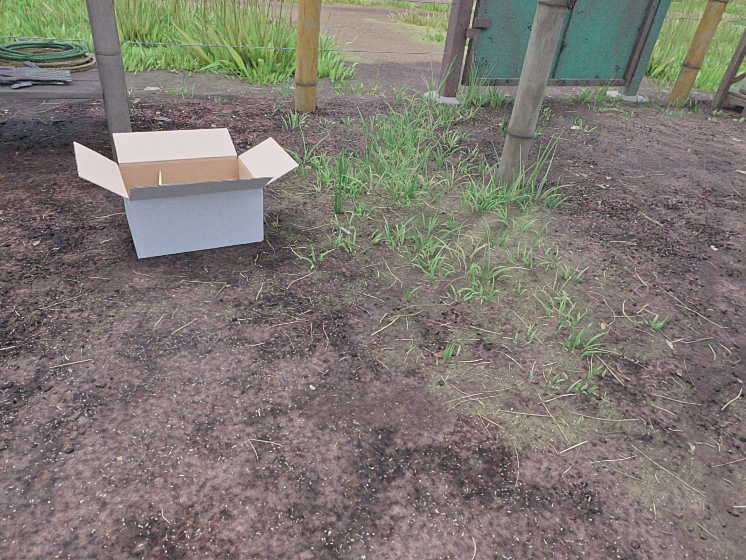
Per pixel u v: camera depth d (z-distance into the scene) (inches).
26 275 45.82
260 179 47.76
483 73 114.00
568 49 118.72
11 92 60.05
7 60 66.25
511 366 42.25
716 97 130.79
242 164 56.95
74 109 83.05
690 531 31.57
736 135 110.19
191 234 51.00
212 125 83.86
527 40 113.72
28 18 142.55
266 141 58.22
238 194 51.00
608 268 57.59
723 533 31.69
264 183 49.77
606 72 126.04
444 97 112.15
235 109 91.93
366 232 58.79
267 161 55.07
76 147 49.23
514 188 74.52
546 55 64.97
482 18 105.80
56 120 78.46
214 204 50.44
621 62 126.10
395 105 104.99
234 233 53.02
